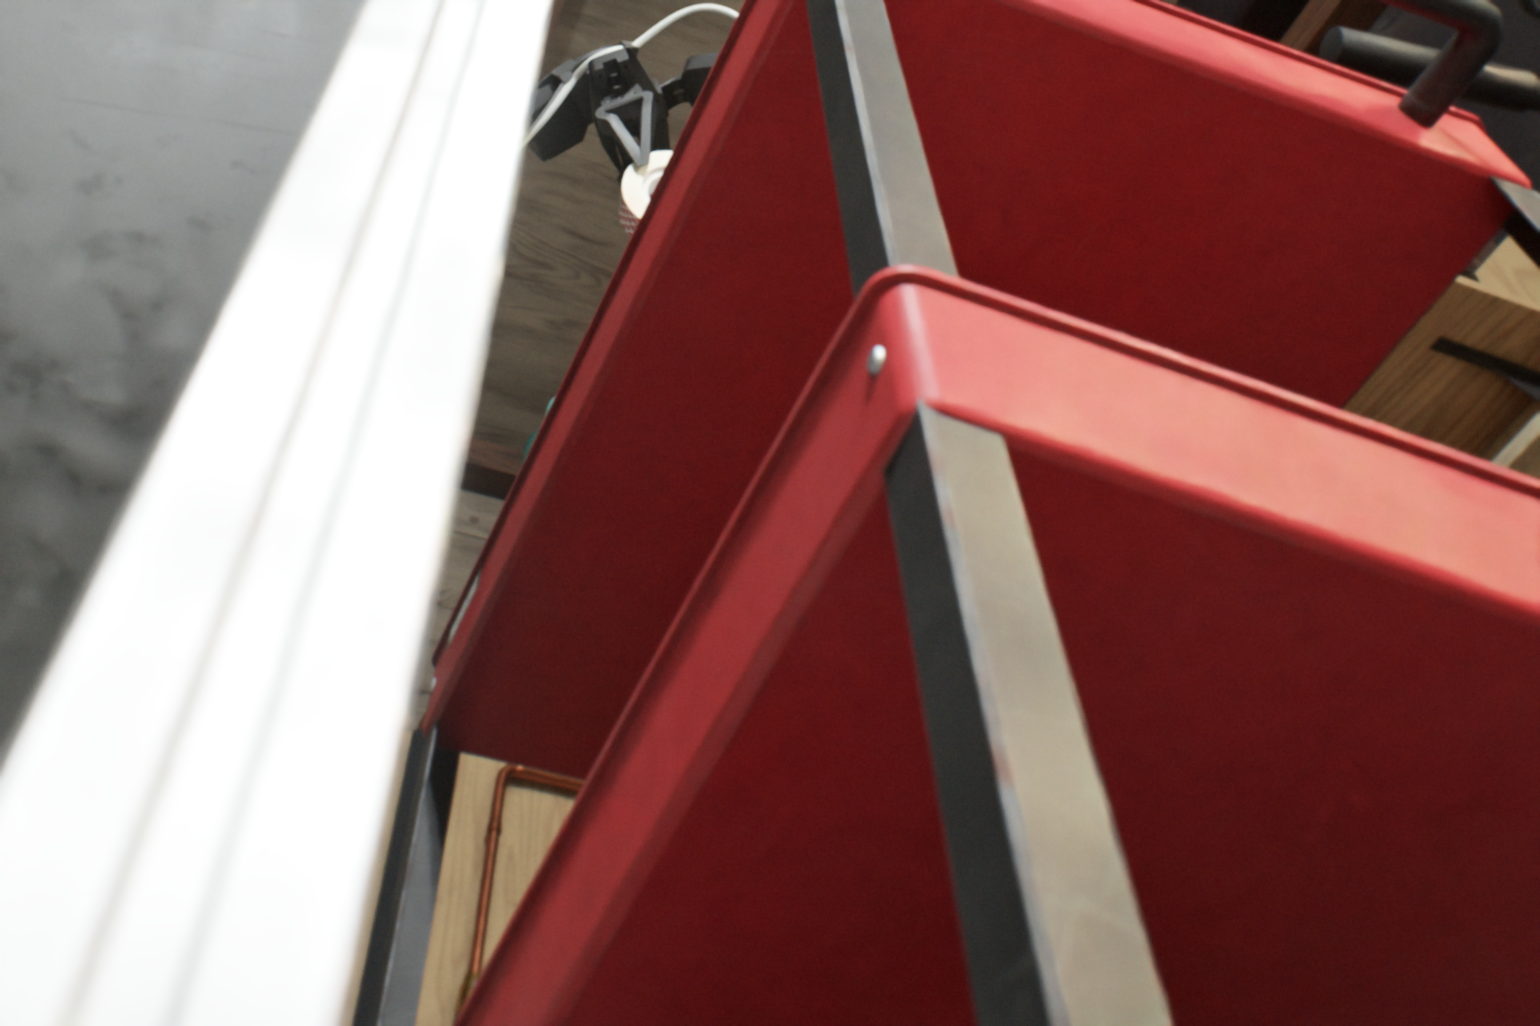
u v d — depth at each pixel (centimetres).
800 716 49.4
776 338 86.9
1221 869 53.2
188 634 17.1
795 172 80.8
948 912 54.5
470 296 23.0
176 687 16.5
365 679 17.1
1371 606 46.8
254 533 18.6
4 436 79.1
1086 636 47.6
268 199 72.0
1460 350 196.5
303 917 14.9
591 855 58.4
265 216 72.5
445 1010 236.3
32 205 71.8
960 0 75.4
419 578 18.3
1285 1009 57.0
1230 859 53.0
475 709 102.7
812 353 87.5
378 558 18.5
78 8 66.4
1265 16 306.5
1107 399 46.8
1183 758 50.4
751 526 52.7
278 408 20.1
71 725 16.0
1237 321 86.5
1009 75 77.7
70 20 66.7
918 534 40.5
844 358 49.2
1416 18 263.1
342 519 18.8
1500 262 213.5
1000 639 36.6
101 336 76.0
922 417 42.7
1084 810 33.5
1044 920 30.9
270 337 21.2
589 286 348.0
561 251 345.0
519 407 353.1
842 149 58.1
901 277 48.0
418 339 21.9
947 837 34.6
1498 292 193.2
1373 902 53.9
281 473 20.1
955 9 75.6
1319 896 53.8
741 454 91.6
